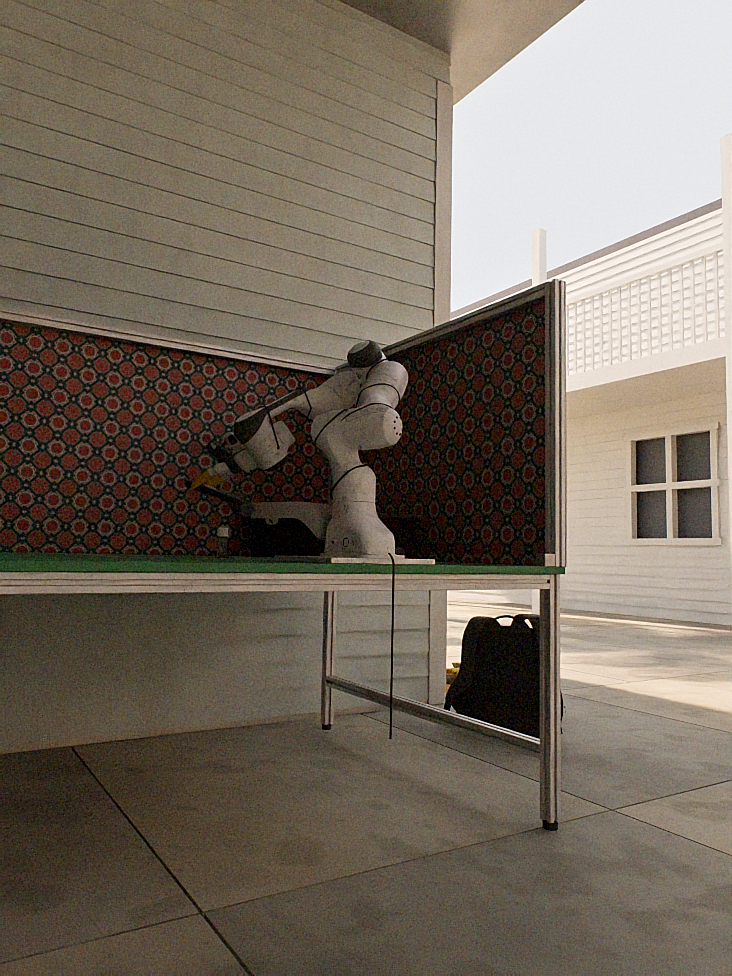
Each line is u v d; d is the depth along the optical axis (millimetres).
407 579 1753
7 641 2571
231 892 1562
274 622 3125
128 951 1325
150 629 2842
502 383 2304
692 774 2501
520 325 2252
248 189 3199
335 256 3413
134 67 2957
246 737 2853
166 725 2847
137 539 2690
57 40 2802
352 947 1356
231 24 3206
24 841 1804
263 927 1420
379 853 1783
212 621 2980
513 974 1281
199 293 3044
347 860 1738
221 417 2899
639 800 2219
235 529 2899
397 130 3668
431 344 2638
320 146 3417
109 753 2588
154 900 1518
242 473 2931
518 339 2256
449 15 3602
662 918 1493
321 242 3383
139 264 2912
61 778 2298
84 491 2601
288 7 3365
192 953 1323
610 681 4344
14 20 2725
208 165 3104
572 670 4731
